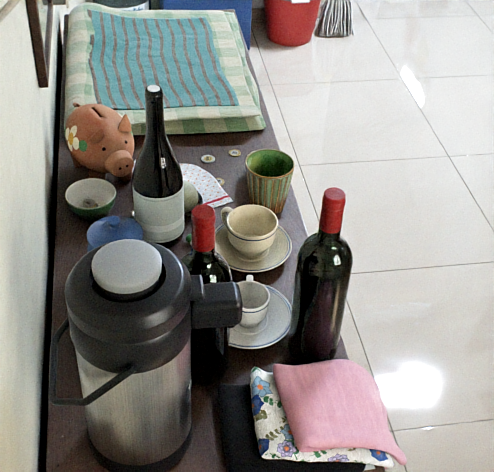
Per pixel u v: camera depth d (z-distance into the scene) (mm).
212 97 1681
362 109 3307
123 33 1869
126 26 1896
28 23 1286
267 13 3651
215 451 1031
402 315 2408
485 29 3936
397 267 2572
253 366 1143
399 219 2761
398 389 2191
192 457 1023
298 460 1004
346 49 3708
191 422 1032
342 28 3873
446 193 2888
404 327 2370
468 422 2118
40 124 1355
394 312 2416
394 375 2228
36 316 1117
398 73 3555
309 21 3635
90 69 1714
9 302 893
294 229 1381
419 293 2484
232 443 1021
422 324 2383
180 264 872
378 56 3669
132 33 1880
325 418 1037
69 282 845
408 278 2535
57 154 1640
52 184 1487
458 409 2148
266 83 3435
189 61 1799
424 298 2468
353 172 2962
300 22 3610
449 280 2536
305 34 3679
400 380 2215
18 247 993
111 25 1872
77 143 1382
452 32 3894
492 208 2833
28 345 1017
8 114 991
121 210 1399
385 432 1053
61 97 1678
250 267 1281
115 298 830
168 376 890
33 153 1224
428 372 2242
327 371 1107
